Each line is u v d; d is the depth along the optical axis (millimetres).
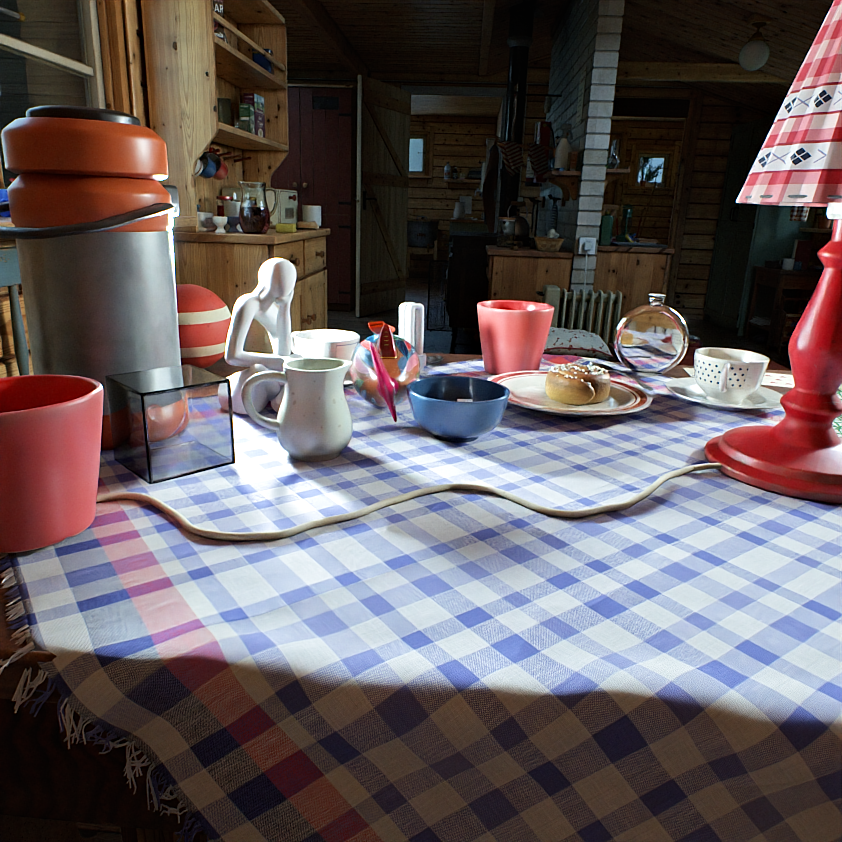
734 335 5843
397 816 345
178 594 399
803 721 315
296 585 412
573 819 337
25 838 880
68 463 430
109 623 369
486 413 644
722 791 327
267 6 2559
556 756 328
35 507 423
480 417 643
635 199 9188
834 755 309
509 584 422
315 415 590
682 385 872
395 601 399
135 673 332
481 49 5185
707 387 822
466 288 4477
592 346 2727
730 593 420
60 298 577
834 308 571
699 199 6346
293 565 435
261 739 340
